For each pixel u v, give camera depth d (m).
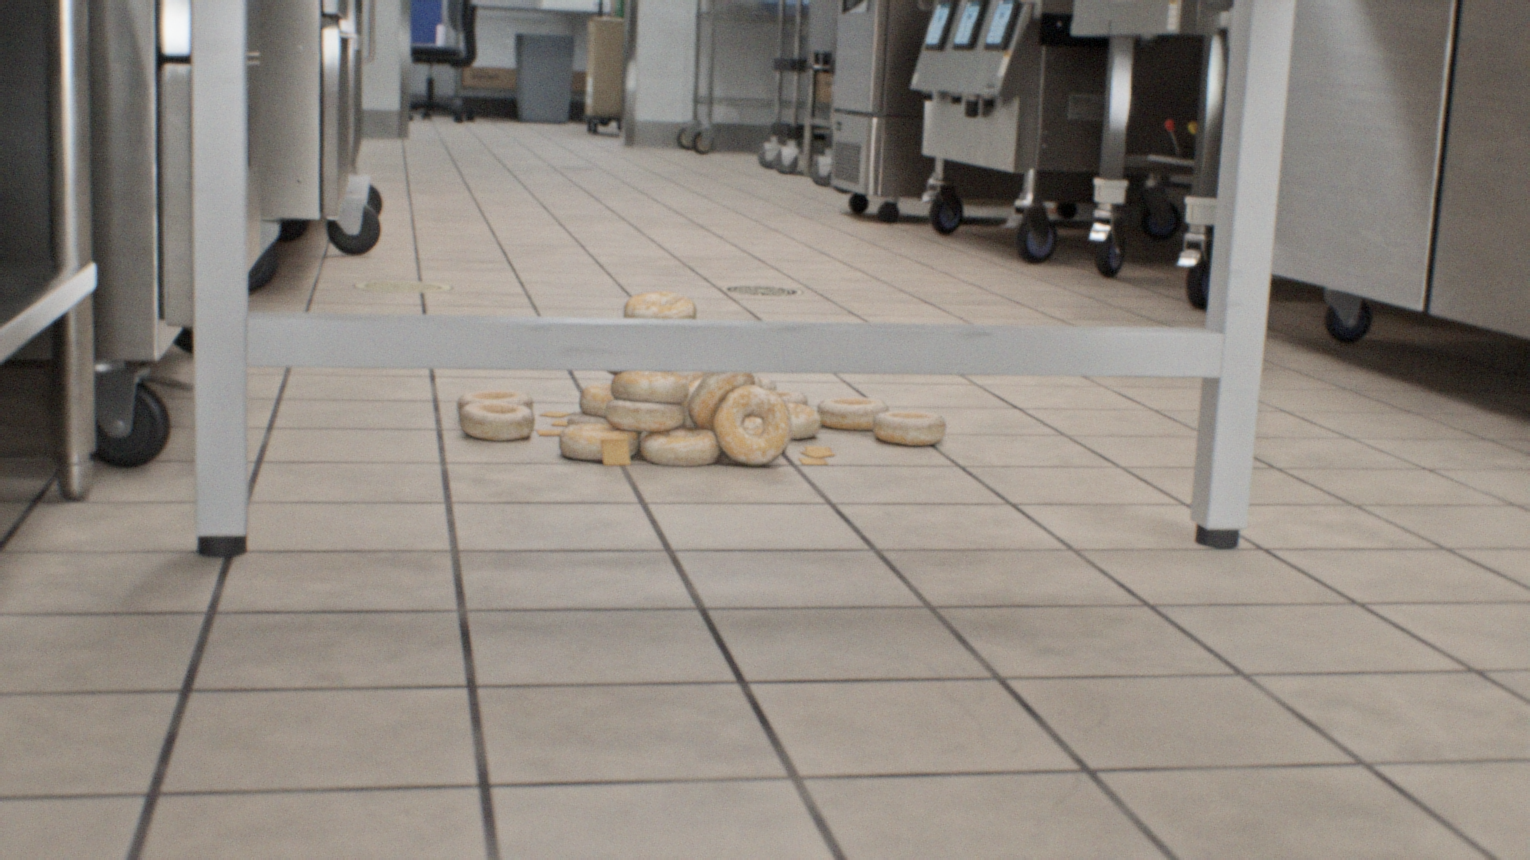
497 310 3.643
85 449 1.995
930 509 2.149
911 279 4.525
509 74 13.897
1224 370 1.993
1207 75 4.072
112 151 2.040
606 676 1.517
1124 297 4.354
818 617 1.707
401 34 10.267
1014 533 2.055
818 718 1.442
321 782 1.272
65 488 1.998
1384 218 3.163
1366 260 3.220
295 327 1.789
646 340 1.860
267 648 1.548
